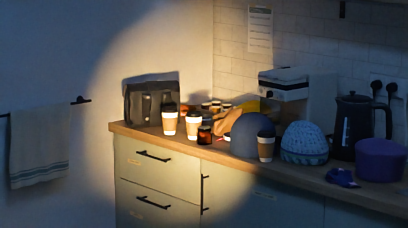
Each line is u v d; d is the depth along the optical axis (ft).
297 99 10.656
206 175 10.731
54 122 11.078
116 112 12.022
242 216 10.376
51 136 11.065
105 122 11.916
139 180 11.733
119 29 11.810
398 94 10.802
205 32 12.955
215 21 12.978
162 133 11.368
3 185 10.942
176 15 12.492
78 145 11.660
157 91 11.654
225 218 10.601
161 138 11.151
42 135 10.965
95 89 11.699
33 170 10.948
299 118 10.964
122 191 12.053
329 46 11.490
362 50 11.113
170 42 12.500
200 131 10.762
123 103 12.082
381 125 11.080
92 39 11.522
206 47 13.023
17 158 10.772
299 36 11.838
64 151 11.230
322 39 11.557
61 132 11.156
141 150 11.599
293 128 10.081
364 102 10.066
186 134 11.327
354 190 9.093
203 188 10.809
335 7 11.319
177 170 11.121
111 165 12.122
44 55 11.038
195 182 10.902
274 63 12.248
